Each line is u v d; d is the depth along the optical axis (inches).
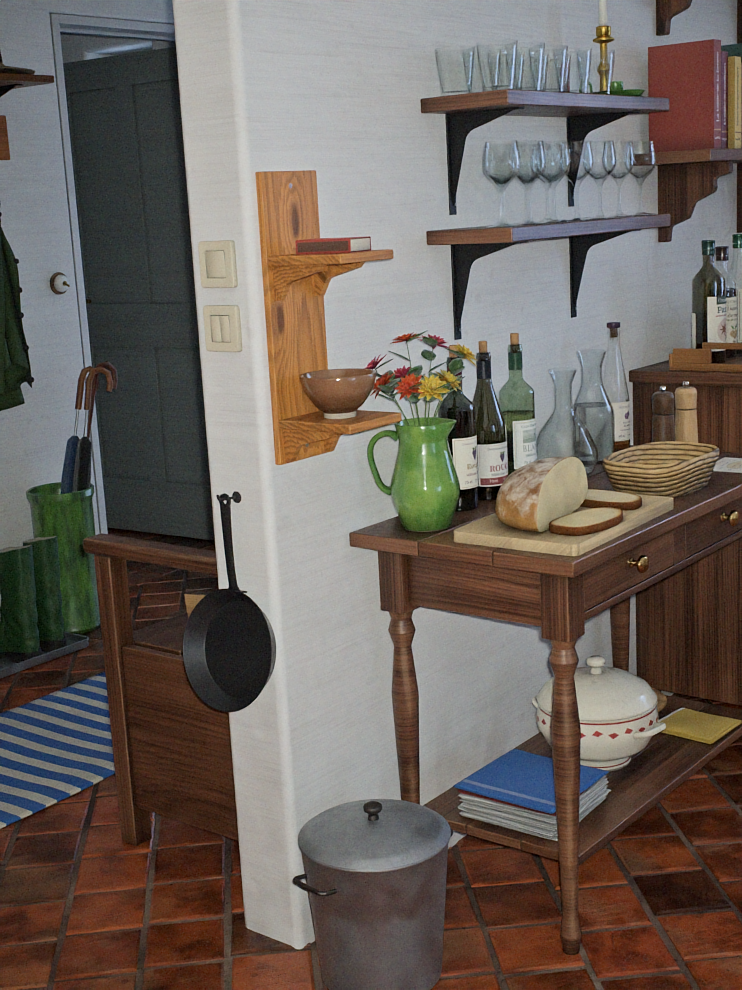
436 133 105.77
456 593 98.52
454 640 113.78
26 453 182.09
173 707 112.83
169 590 199.78
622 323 131.87
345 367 99.54
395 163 102.08
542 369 121.05
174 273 221.12
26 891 112.26
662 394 115.65
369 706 105.34
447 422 98.44
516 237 101.39
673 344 140.83
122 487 236.87
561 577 91.83
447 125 106.47
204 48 89.80
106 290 230.39
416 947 92.77
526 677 123.45
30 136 178.23
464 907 105.84
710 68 125.42
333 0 95.07
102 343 232.65
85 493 178.65
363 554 103.12
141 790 117.62
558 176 120.37
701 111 126.74
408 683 102.85
